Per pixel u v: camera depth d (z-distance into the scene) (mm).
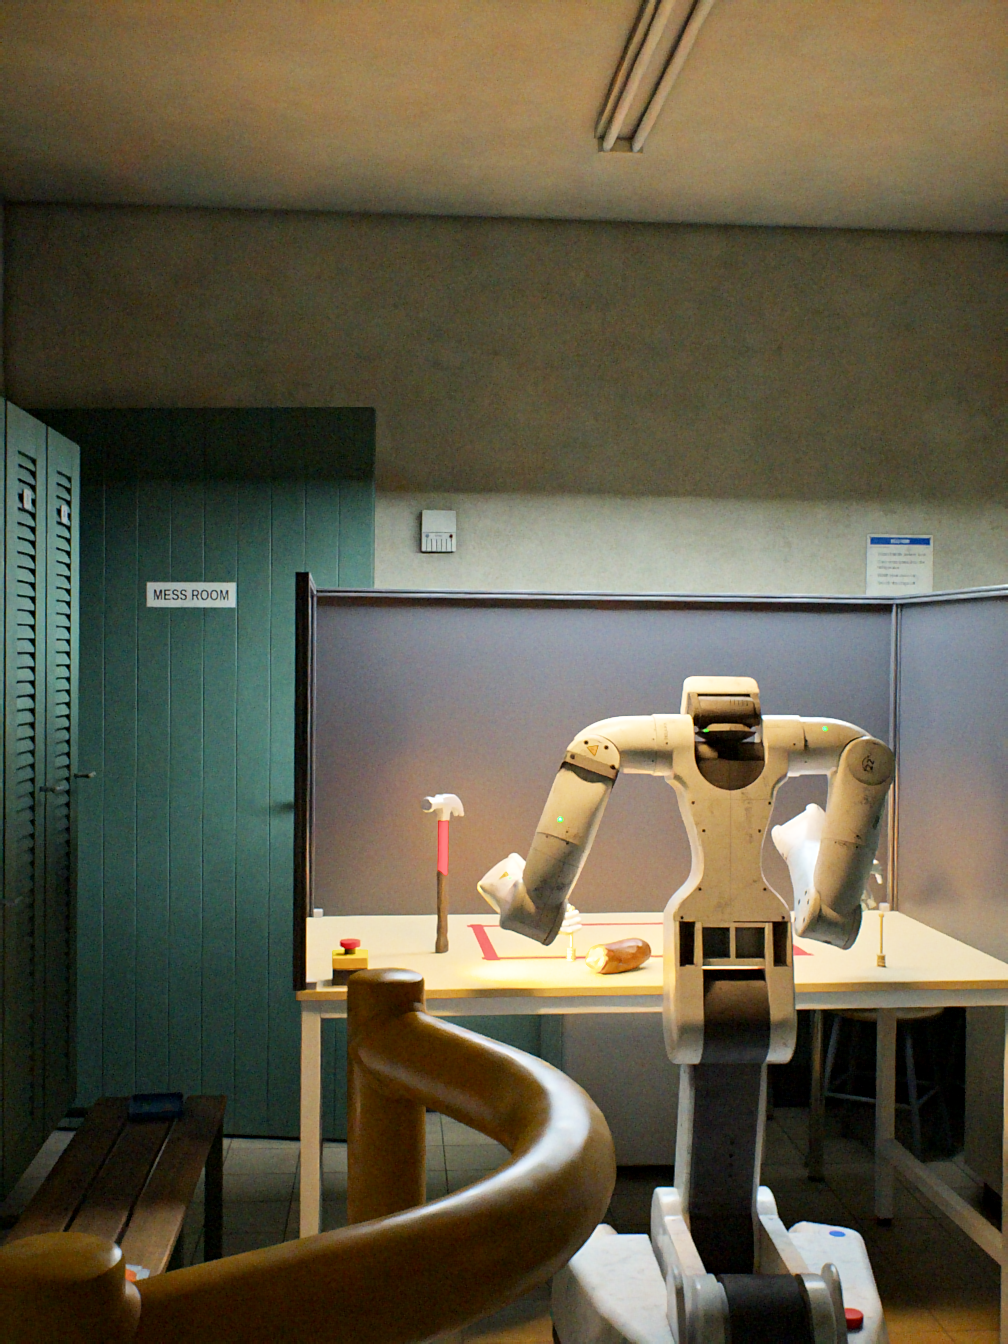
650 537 4514
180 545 4223
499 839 3554
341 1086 4203
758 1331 2150
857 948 3195
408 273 4442
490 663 3544
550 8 3000
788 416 4541
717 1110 2475
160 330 4388
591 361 4490
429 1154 4120
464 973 2913
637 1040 3919
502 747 3551
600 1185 1071
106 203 4357
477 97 3490
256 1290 854
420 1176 1493
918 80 3360
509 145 3821
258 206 4373
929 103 3500
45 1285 776
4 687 2570
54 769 2944
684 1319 2193
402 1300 894
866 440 4561
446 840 3106
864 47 3179
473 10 3013
